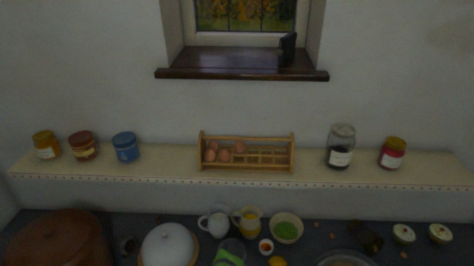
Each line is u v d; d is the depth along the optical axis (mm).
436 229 1176
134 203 1310
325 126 1040
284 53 936
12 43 909
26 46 913
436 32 843
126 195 1282
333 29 850
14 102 1032
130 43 896
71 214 994
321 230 1266
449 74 913
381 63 901
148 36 881
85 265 898
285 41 908
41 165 992
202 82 961
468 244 1208
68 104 1028
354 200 1246
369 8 813
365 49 879
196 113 1030
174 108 1021
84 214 999
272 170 966
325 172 970
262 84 957
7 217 1283
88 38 891
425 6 805
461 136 1042
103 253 982
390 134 1049
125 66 939
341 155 935
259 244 1153
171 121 1053
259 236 1239
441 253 1172
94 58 927
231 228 1274
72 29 878
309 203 1266
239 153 1005
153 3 827
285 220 1282
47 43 905
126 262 1131
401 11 814
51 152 1000
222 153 954
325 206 1273
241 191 1240
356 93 962
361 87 950
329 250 1117
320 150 1076
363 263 1031
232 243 748
